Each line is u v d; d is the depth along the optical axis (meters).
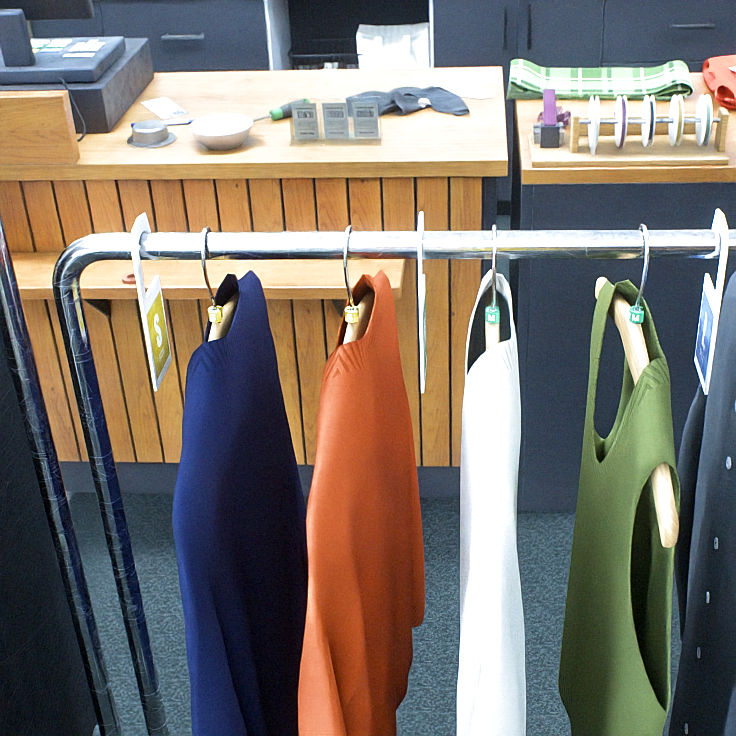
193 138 2.502
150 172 2.388
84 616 1.261
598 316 1.147
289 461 1.335
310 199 2.424
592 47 3.917
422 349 1.020
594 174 2.310
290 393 2.692
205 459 0.947
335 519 0.913
